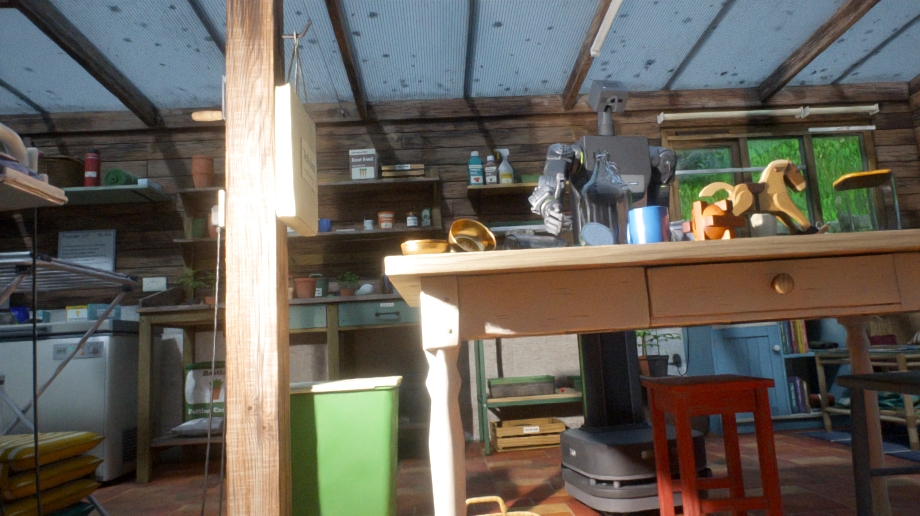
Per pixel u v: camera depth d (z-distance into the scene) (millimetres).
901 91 4315
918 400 3144
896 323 4032
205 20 3133
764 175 1439
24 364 3128
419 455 3460
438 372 1117
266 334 1414
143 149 3995
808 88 4280
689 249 1116
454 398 1121
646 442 2003
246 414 1386
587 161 2216
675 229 1702
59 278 1866
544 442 3454
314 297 3373
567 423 3885
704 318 1165
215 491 2823
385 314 3277
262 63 1509
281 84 1582
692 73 4027
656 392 1820
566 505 2230
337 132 4083
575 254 1104
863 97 4293
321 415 1610
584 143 2226
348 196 4023
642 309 1161
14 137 1146
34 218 1204
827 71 4123
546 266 1099
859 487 1643
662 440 1835
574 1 3179
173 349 3821
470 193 3998
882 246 1137
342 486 1597
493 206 4066
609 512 2023
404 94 4053
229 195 1458
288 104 1406
